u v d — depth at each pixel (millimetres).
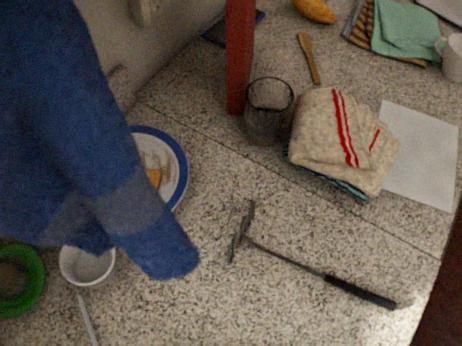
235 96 672
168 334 508
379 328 500
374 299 510
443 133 680
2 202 232
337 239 577
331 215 600
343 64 786
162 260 324
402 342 486
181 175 616
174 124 707
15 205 266
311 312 519
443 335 1297
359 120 625
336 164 594
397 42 804
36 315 520
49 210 309
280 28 853
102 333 508
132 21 649
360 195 604
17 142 252
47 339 501
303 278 546
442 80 762
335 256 563
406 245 566
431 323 1329
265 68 781
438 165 641
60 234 343
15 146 253
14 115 227
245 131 694
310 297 531
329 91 672
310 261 560
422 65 773
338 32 845
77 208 333
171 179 620
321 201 614
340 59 794
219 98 739
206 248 576
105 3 573
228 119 710
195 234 589
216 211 609
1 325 508
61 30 227
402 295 524
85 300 534
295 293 535
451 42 749
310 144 599
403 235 576
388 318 507
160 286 545
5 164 233
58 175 299
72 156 254
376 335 495
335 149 590
